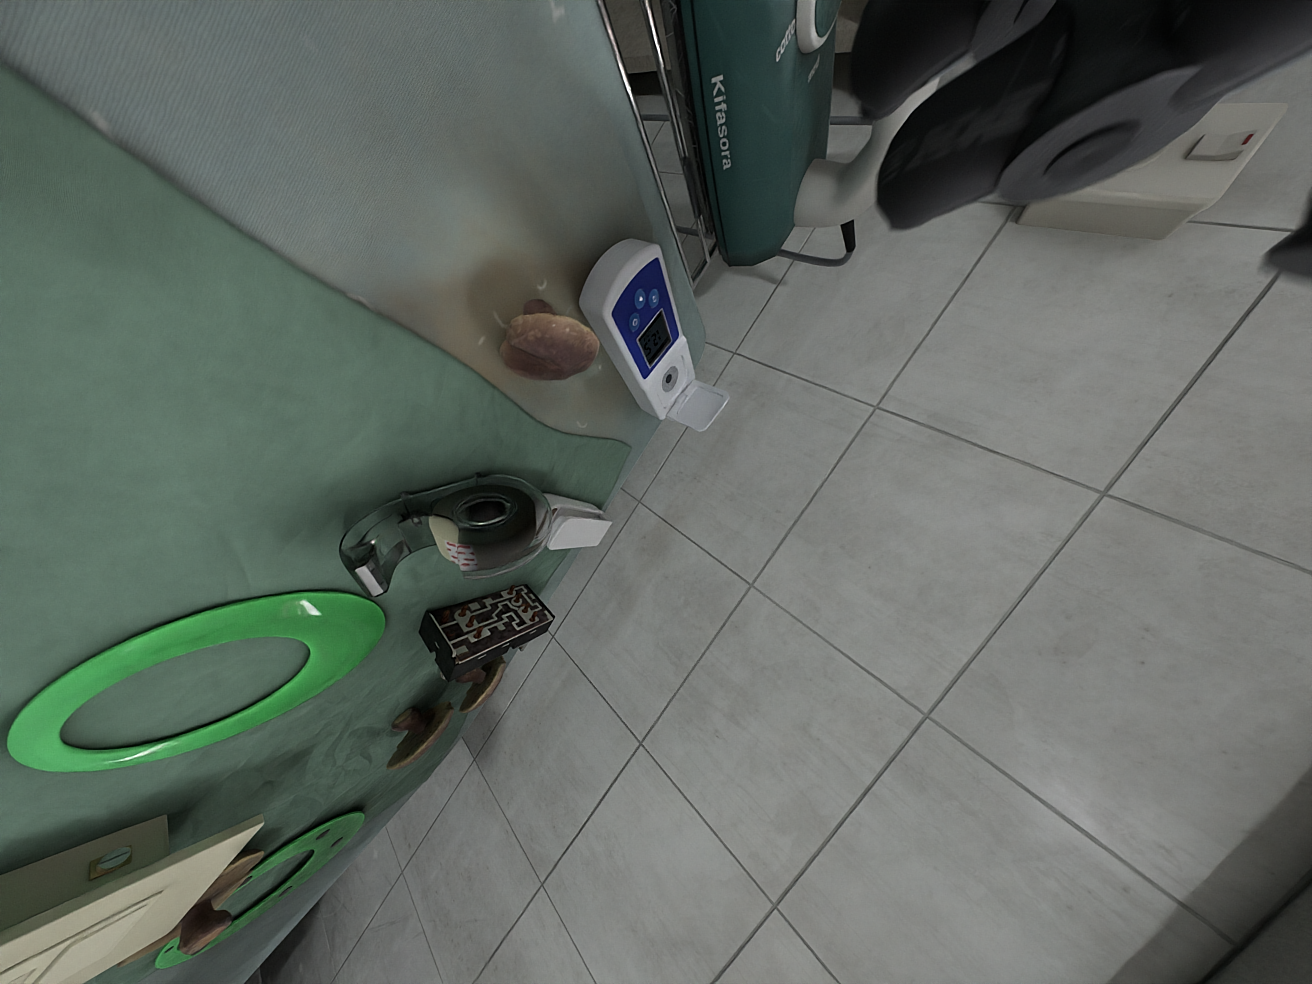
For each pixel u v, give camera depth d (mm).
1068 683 229
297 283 102
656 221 196
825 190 218
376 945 457
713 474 367
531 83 120
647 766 342
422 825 460
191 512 111
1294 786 186
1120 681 219
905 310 314
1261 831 188
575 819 365
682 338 242
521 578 292
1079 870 213
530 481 233
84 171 70
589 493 303
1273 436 210
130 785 141
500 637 235
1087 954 206
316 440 125
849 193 208
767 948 274
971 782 240
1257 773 192
